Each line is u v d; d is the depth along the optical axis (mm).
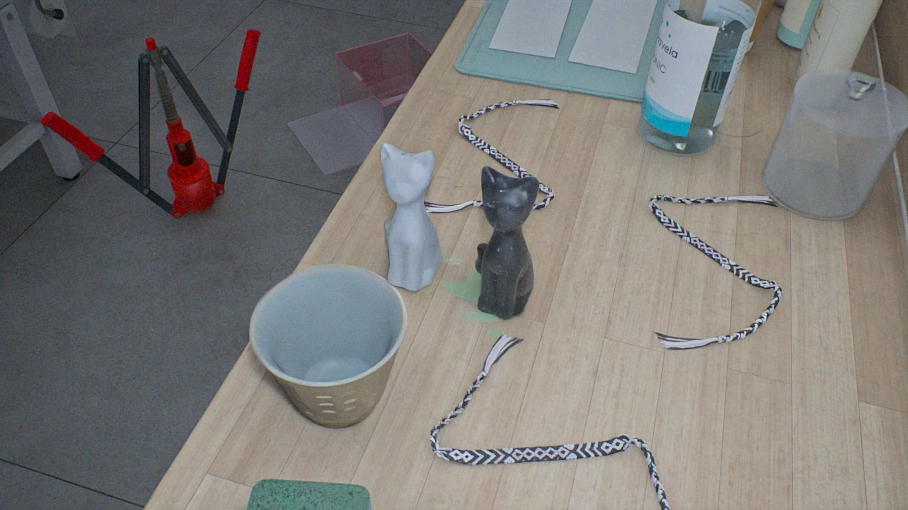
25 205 1901
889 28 785
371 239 589
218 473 447
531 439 468
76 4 2632
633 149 677
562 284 560
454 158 662
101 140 2094
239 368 500
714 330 532
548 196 618
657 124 658
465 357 511
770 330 533
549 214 614
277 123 2167
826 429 477
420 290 552
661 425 477
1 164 1733
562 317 537
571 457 457
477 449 460
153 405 1498
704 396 493
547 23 826
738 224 610
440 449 453
